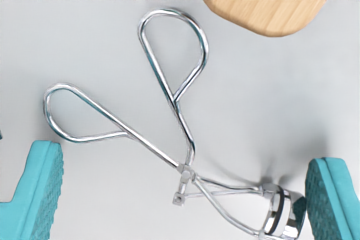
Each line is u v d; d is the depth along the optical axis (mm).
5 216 199
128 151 248
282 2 167
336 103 221
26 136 252
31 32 224
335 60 212
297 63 214
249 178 246
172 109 223
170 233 271
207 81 224
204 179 237
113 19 216
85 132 246
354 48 208
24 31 224
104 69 228
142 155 248
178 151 244
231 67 219
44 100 236
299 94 221
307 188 232
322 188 211
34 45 227
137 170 253
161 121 237
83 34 221
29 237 191
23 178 217
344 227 190
